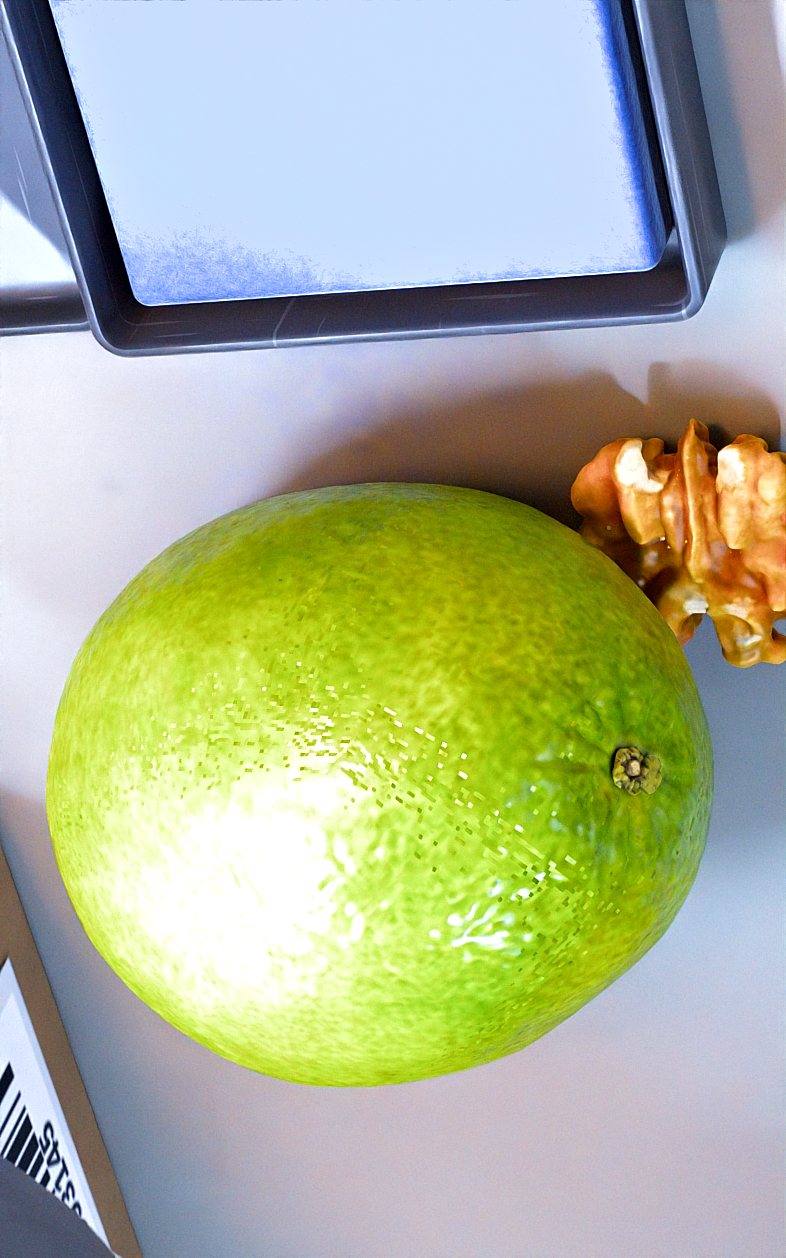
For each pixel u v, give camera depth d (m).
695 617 0.420
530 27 0.371
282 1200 0.505
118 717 0.388
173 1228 0.514
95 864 0.394
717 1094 0.470
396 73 0.379
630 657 0.381
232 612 0.381
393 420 0.422
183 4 0.381
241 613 0.380
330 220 0.391
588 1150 0.483
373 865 0.370
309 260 0.395
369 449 0.425
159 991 0.395
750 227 0.394
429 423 0.421
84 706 0.396
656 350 0.406
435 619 0.374
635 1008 0.465
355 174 0.387
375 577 0.378
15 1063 0.479
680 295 0.386
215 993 0.387
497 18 0.372
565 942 0.377
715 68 0.384
